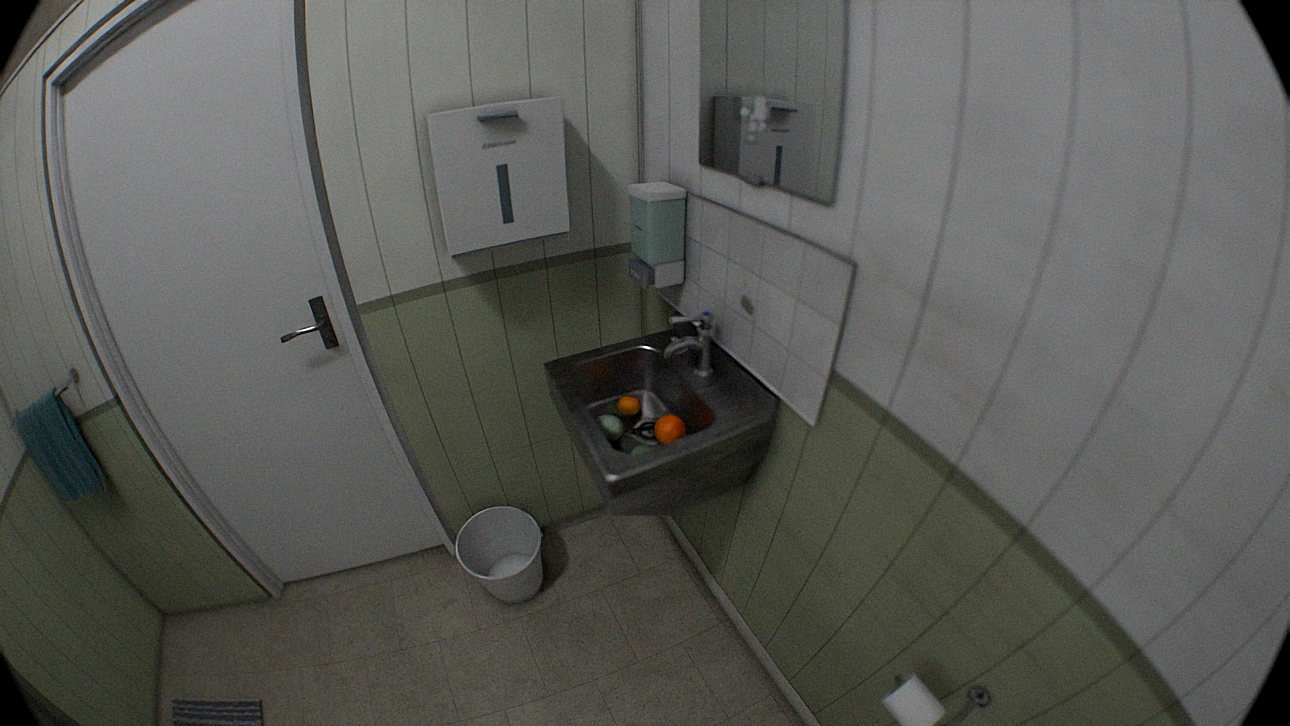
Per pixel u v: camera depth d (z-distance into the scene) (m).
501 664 1.150
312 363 0.981
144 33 0.286
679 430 0.923
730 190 0.783
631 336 1.344
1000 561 0.410
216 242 0.698
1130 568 0.220
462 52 0.741
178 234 0.622
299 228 0.809
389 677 1.047
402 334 1.015
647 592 1.394
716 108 0.725
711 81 0.708
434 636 1.206
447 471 1.289
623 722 1.007
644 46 0.879
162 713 0.514
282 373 0.945
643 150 1.044
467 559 1.300
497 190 0.842
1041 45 0.215
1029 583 0.363
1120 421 0.249
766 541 0.987
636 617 1.313
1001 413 0.399
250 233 0.743
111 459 0.626
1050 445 0.338
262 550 1.141
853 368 0.625
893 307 0.526
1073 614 0.289
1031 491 0.365
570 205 1.050
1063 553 0.317
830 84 0.485
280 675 0.929
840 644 0.773
